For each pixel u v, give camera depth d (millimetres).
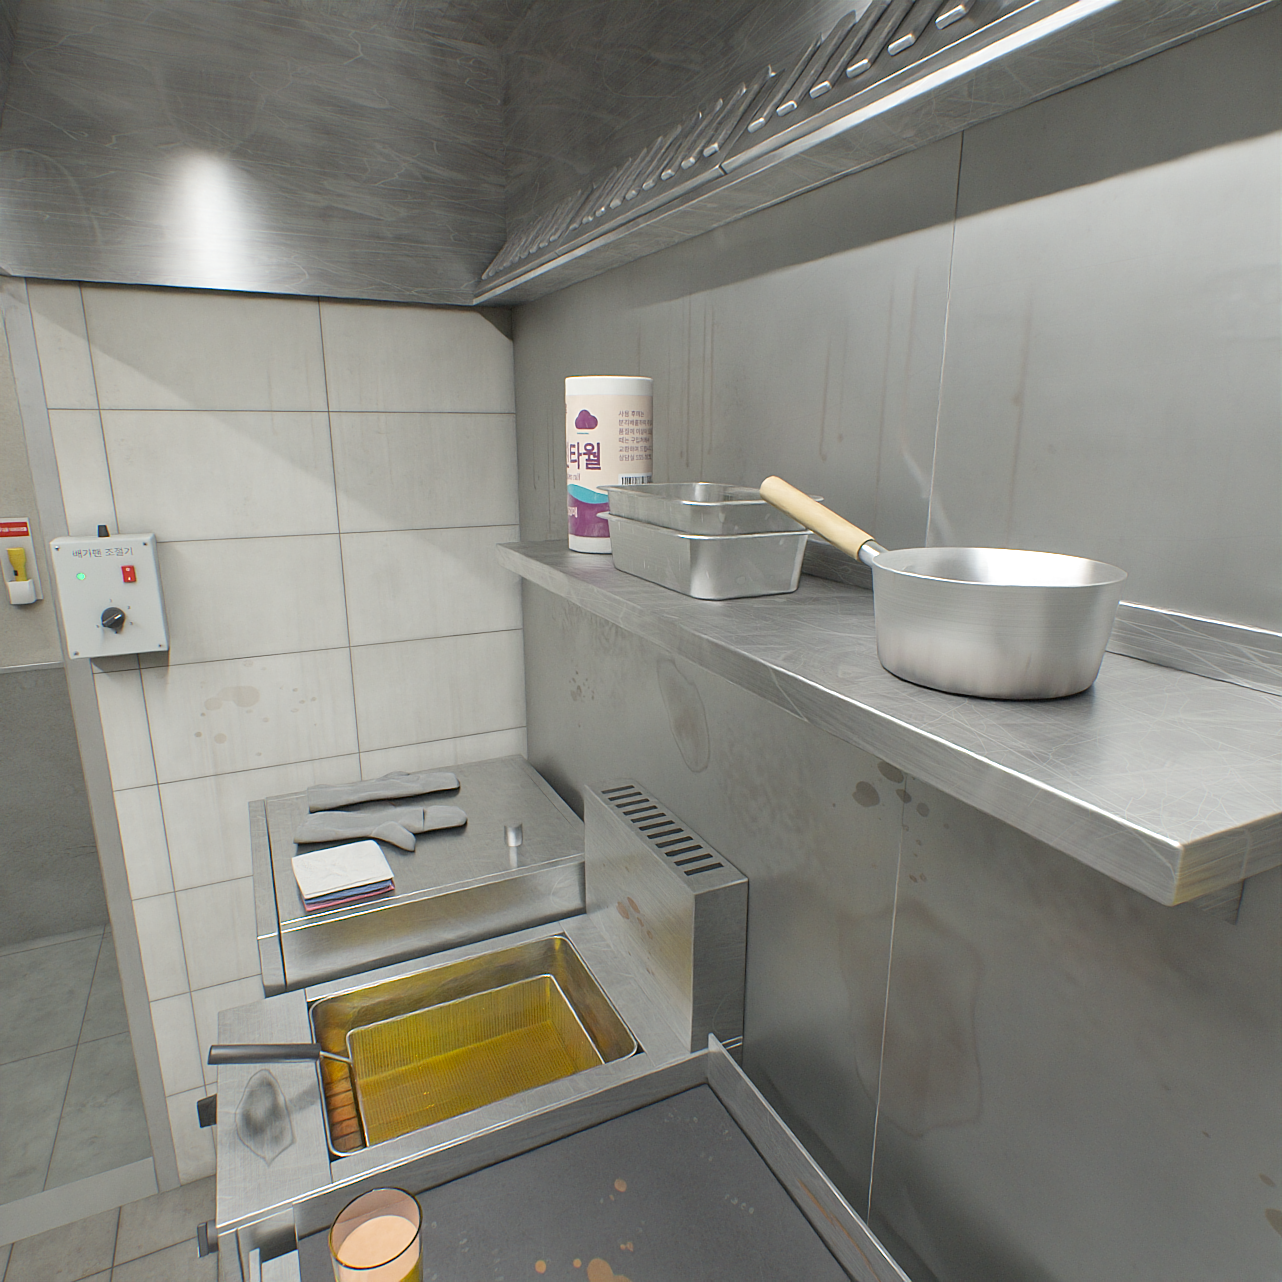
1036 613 497
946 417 766
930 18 657
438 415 1817
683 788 1333
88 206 1457
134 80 1446
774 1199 1012
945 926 838
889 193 799
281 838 1617
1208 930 600
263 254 1588
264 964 1322
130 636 1584
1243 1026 585
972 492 749
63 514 1560
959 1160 857
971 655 517
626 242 1156
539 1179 1038
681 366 1192
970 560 644
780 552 832
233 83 1507
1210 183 546
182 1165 1948
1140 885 362
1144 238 588
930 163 751
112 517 1596
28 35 1373
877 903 930
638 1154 1074
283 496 1719
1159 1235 662
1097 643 522
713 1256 943
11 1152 2045
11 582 2579
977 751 442
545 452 1740
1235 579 558
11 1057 2351
